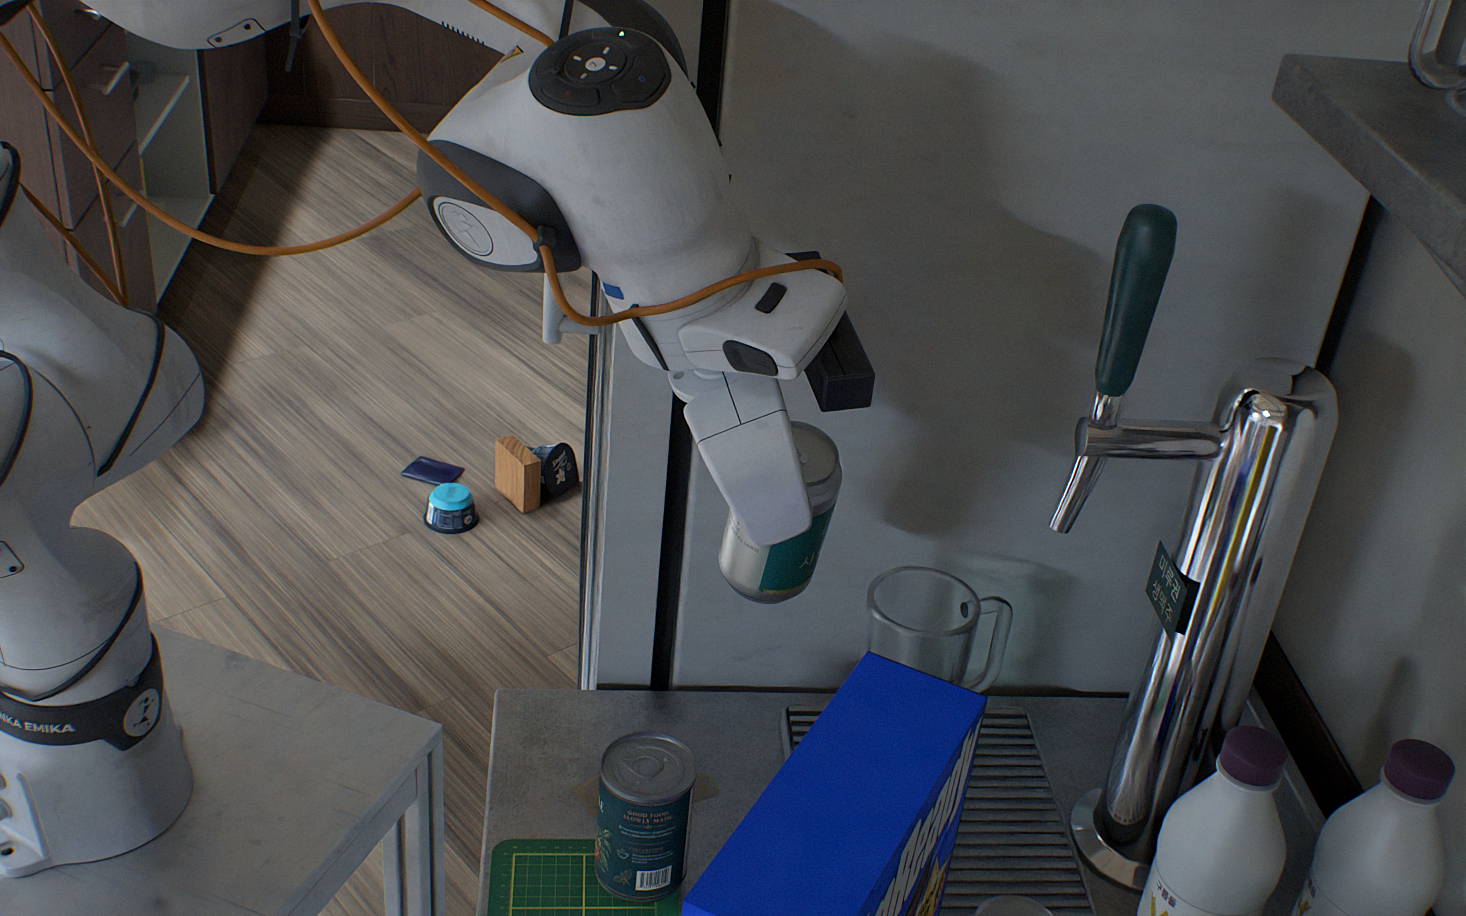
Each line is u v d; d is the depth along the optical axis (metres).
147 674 1.159
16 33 2.576
